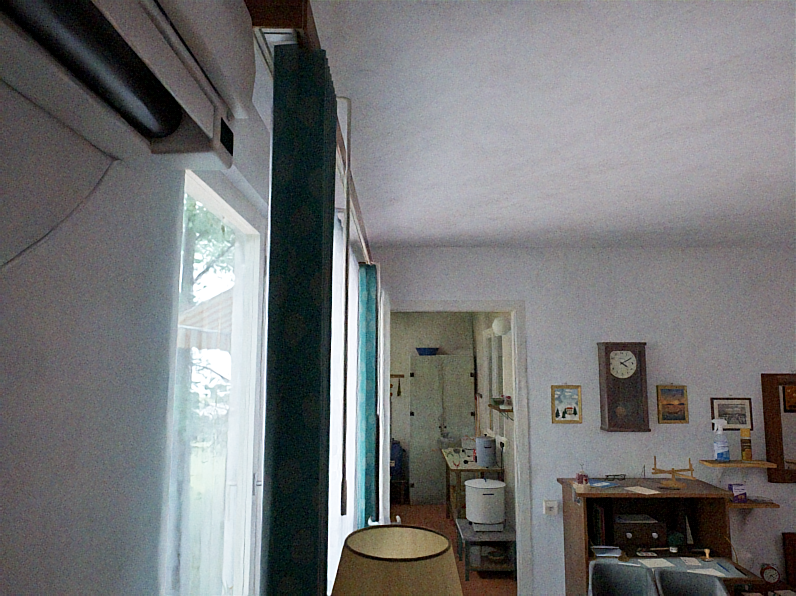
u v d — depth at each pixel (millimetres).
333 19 1229
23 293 631
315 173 1012
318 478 947
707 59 1389
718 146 1953
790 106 1645
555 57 1381
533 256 3685
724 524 3101
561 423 3543
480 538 4626
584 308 3644
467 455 5956
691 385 3586
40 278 661
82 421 750
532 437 3544
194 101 713
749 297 3656
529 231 3249
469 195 2541
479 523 4764
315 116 1025
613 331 3627
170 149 790
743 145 1944
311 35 1015
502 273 3671
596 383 3586
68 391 718
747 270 3677
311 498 940
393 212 2837
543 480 3512
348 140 1243
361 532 1032
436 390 7166
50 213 680
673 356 3608
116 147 777
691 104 1633
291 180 979
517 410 3567
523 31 1273
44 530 670
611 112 1687
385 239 3473
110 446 824
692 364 3602
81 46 567
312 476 945
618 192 2491
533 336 3622
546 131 1828
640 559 3034
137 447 909
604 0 1162
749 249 3695
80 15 542
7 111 605
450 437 6488
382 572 871
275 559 925
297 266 988
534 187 2421
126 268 871
